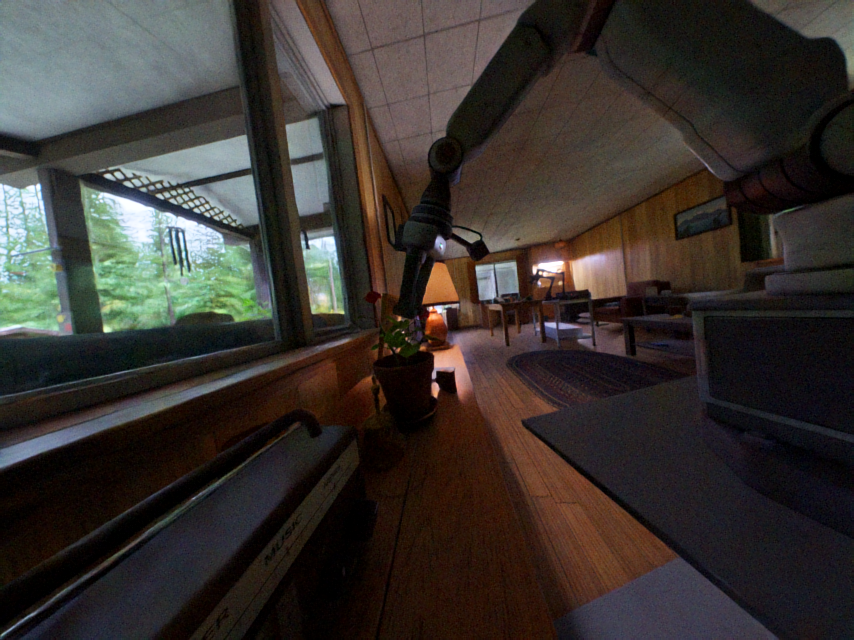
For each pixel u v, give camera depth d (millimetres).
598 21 226
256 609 107
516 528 213
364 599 173
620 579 530
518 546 198
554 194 2986
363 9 961
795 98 178
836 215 186
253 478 157
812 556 162
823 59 172
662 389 435
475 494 256
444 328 1140
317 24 855
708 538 180
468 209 3144
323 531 156
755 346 222
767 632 421
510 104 245
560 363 2174
